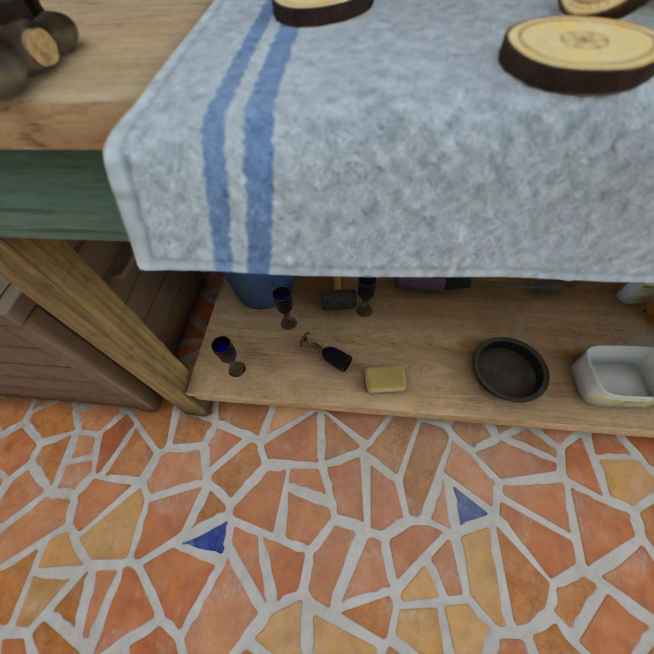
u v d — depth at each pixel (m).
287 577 0.807
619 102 0.171
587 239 0.237
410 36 0.220
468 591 0.773
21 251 0.433
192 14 0.283
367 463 0.932
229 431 1.003
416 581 0.787
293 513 0.877
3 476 0.973
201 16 0.279
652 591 0.752
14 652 0.764
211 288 1.299
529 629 0.733
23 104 0.220
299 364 0.904
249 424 1.009
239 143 0.176
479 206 0.213
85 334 0.609
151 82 0.207
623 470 0.883
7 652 0.765
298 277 1.066
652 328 0.897
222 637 0.756
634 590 0.755
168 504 0.907
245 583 0.806
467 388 0.840
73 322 0.573
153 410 1.028
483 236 0.233
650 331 0.893
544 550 0.804
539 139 0.183
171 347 1.105
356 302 0.951
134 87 0.215
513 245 0.241
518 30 0.190
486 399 0.823
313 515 0.872
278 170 0.186
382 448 0.949
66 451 1.001
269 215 0.204
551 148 0.187
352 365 0.893
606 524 0.823
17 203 0.333
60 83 0.225
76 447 1.004
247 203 0.196
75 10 0.308
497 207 0.215
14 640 0.776
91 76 0.228
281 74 0.202
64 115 0.224
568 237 0.236
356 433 0.977
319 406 0.890
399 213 0.213
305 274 0.246
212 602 0.790
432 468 0.914
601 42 0.176
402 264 0.248
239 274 0.849
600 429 0.785
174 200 0.186
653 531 0.810
